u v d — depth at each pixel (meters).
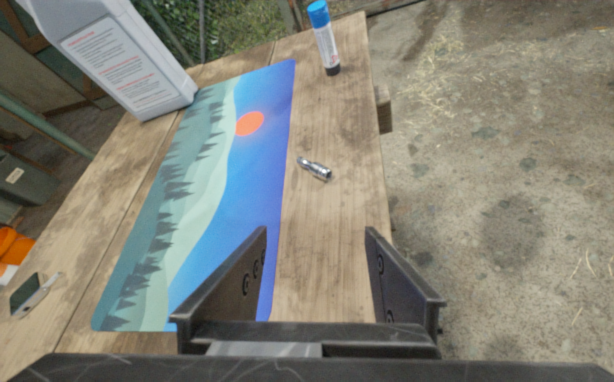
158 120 0.508
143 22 0.410
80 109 3.347
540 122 1.098
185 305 0.054
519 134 1.099
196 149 0.401
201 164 0.374
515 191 0.979
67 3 0.347
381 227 0.230
